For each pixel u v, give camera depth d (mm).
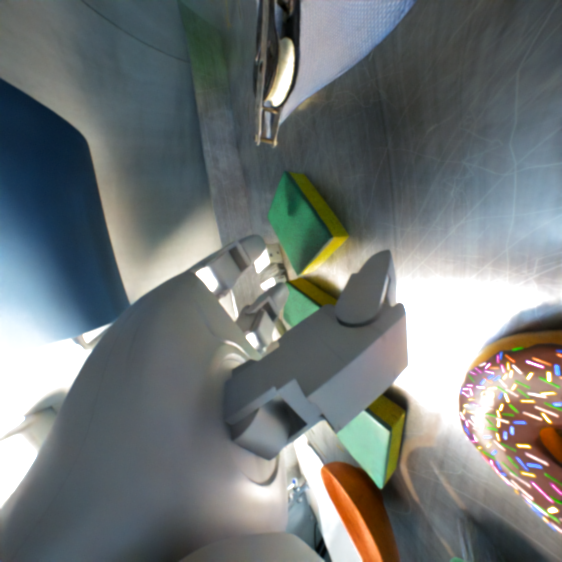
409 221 103
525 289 62
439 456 110
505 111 56
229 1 223
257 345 120
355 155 123
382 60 85
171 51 256
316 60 122
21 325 121
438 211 87
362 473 194
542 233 56
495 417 59
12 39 183
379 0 79
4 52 181
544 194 53
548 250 55
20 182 117
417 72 74
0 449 186
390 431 117
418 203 96
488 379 62
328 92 125
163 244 297
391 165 103
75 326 142
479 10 58
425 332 109
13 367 197
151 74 245
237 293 363
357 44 92
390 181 107
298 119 165
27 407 206
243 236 359
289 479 552
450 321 94
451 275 89
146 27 236
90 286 156
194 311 52
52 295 130
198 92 274
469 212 75
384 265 61
